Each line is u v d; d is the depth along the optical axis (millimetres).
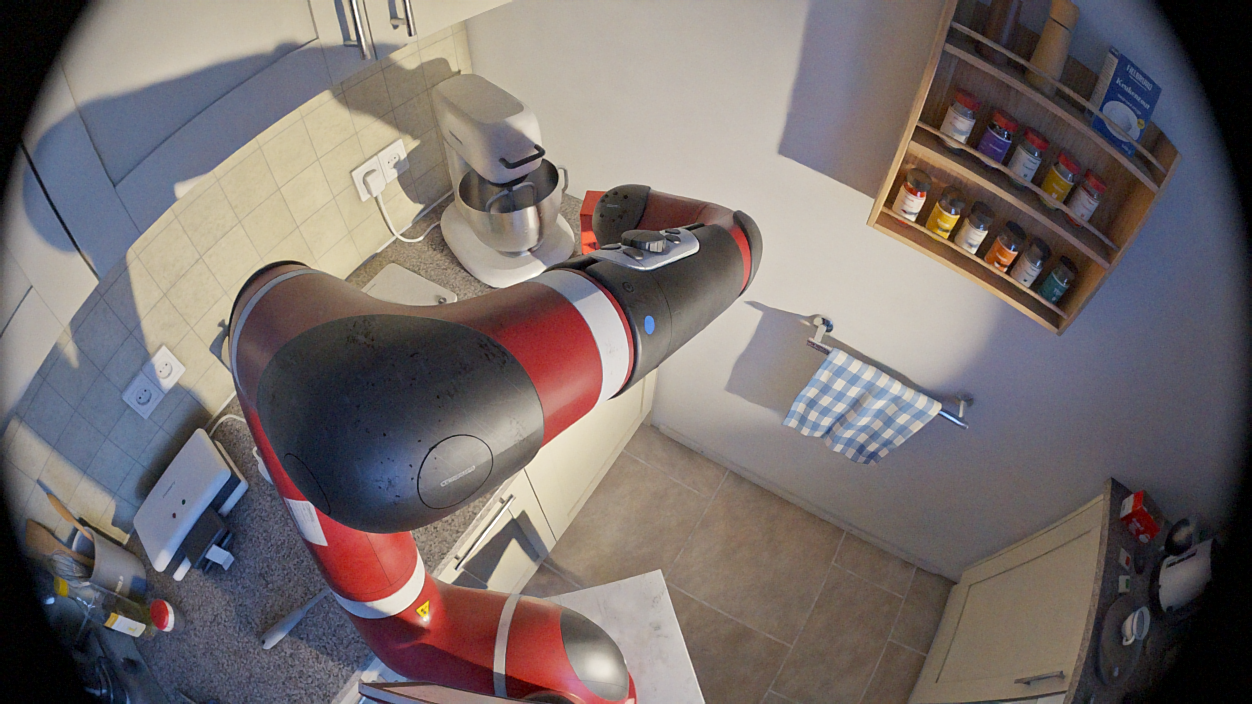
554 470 1119
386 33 499
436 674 428
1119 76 300
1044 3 348
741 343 1233
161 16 230
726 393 1426
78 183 228
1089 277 522
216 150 380
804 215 867
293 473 178
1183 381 477
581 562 1536
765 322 1131
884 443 1056
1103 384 643
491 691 426
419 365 192
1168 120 294
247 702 487
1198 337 413
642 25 752
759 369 1264
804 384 1203
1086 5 297
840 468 1365
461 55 979
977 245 639
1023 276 606
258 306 231
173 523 572
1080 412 718
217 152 382
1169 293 439
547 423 241
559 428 256
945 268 755
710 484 1704
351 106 807
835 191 792
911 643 1322
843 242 857
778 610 1435
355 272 1031
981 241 637
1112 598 558
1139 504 606
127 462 594
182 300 646
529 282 275
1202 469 487
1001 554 1143
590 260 309
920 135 584
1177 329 451
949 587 1427
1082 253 544
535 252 1014
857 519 1513
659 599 811
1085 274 538
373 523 183
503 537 1021
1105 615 536
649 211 523
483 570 1003
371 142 900
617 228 534
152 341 605
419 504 188
